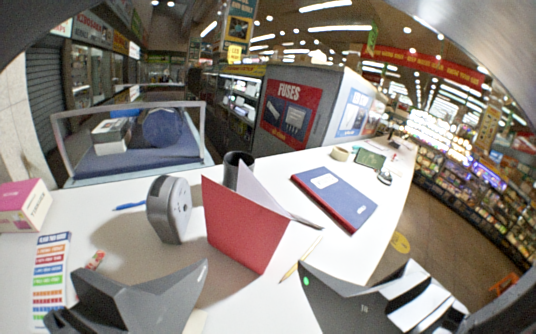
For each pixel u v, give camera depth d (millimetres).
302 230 317
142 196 302
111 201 256
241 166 223
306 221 332
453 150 1988
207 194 186
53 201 164
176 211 211
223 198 174
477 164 1815
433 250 1063
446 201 1967
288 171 536
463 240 1065
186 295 57
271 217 150
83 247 140
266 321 146
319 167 570
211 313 144
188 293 60
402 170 758
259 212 155
